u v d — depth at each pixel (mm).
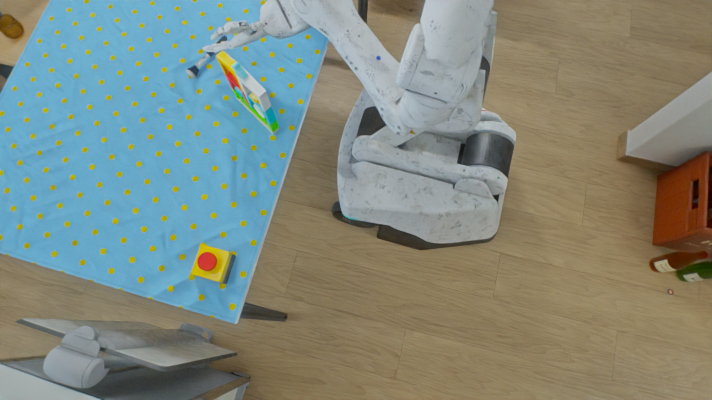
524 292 1732
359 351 1687
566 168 1862
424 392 1644
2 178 1079
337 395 1647
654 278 1735
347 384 1657
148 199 1057
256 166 1074
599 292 1725
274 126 1068
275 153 1081
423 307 1725
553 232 1792
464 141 1539
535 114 1930
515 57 2006
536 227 1798
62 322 1020
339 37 895
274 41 1165
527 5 2078
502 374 1654
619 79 1967
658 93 1946
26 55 1171
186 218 1043
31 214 1053
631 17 2052
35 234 1040
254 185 1061
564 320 1701
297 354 1688
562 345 1677
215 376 1462
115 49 1169
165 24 1186
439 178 1476
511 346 1680
